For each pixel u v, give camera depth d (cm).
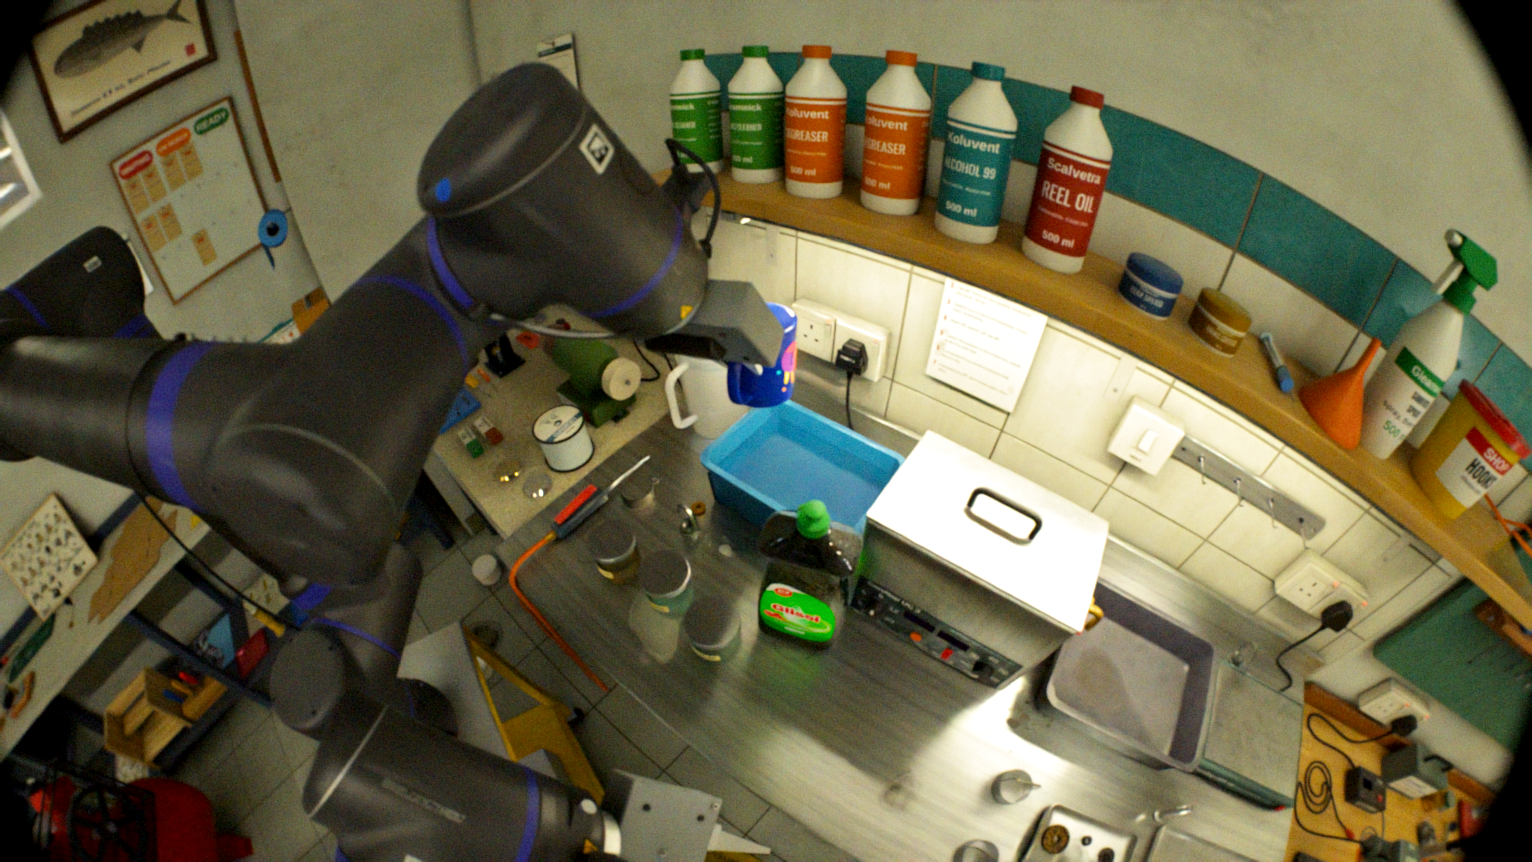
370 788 15.9
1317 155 19.9
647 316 31.0
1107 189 40.4
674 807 30.3
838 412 89.2
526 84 16.7
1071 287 38.1
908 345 72.8
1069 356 55.7
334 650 42.8
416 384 19.5
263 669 103.9
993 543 46.4
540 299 26.0
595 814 24.7
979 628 48.0
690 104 54.1
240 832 65.6
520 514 84.7
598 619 64.1
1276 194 25.8
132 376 10.6
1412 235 14.4
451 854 16.9
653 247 26.8
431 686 63.6
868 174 47.6
